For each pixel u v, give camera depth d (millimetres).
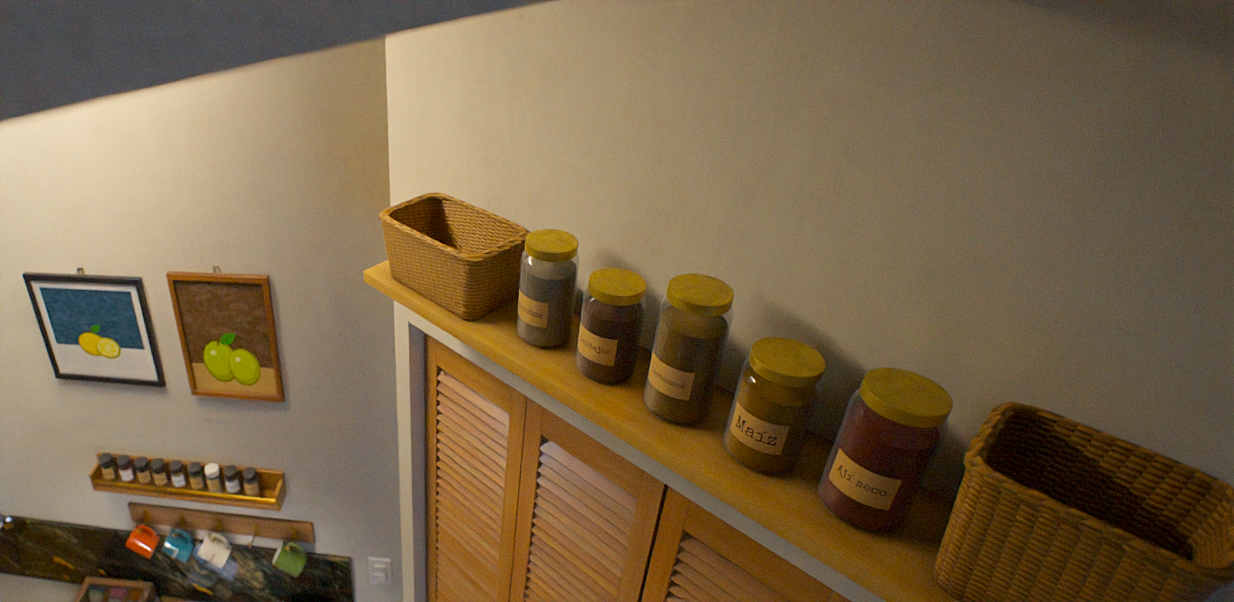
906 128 802
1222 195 627
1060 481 768
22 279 1972
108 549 2496
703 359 978
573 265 1185
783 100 896
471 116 1354
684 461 978
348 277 1784
